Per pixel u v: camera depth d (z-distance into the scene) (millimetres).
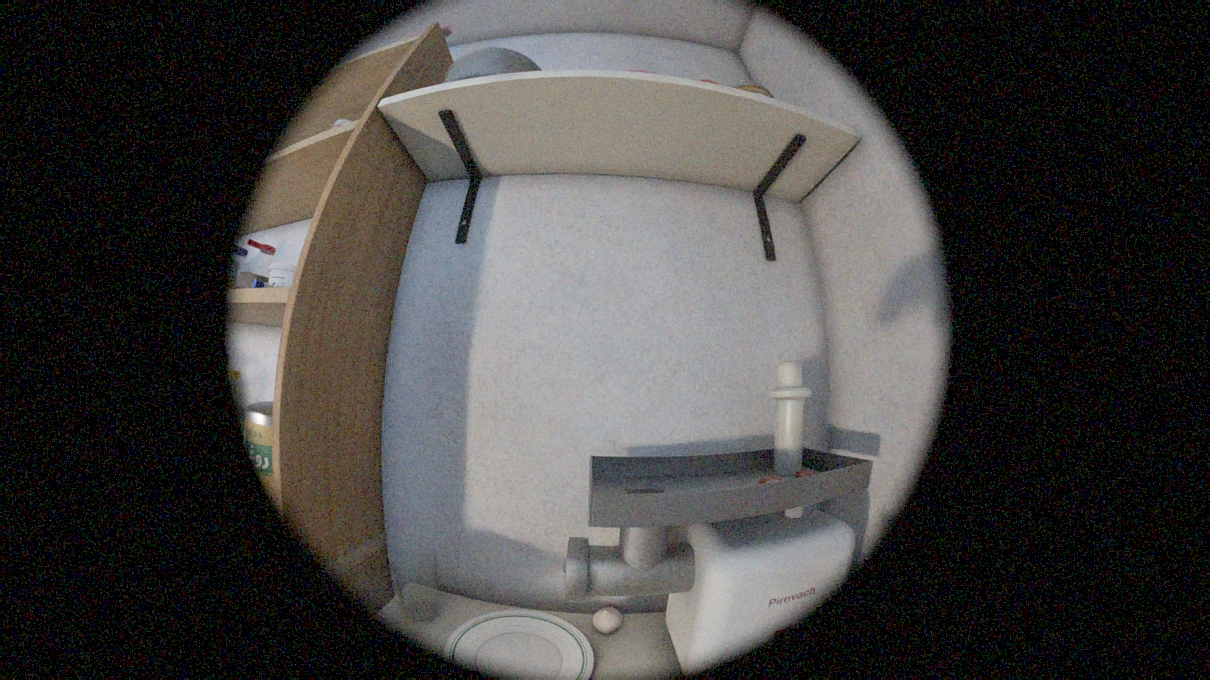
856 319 382
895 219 283
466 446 429
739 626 184
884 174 287
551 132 423
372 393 413
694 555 258
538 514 406
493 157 478
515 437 433
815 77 379
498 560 386
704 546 253
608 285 482
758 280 484
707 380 449
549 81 323
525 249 497
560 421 438
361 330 388
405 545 385
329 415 309
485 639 254
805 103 436
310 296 279
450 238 504
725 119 360
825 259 463
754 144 397
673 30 632
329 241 302
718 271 487
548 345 462
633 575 245
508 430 435
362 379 389
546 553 391
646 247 496
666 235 501
